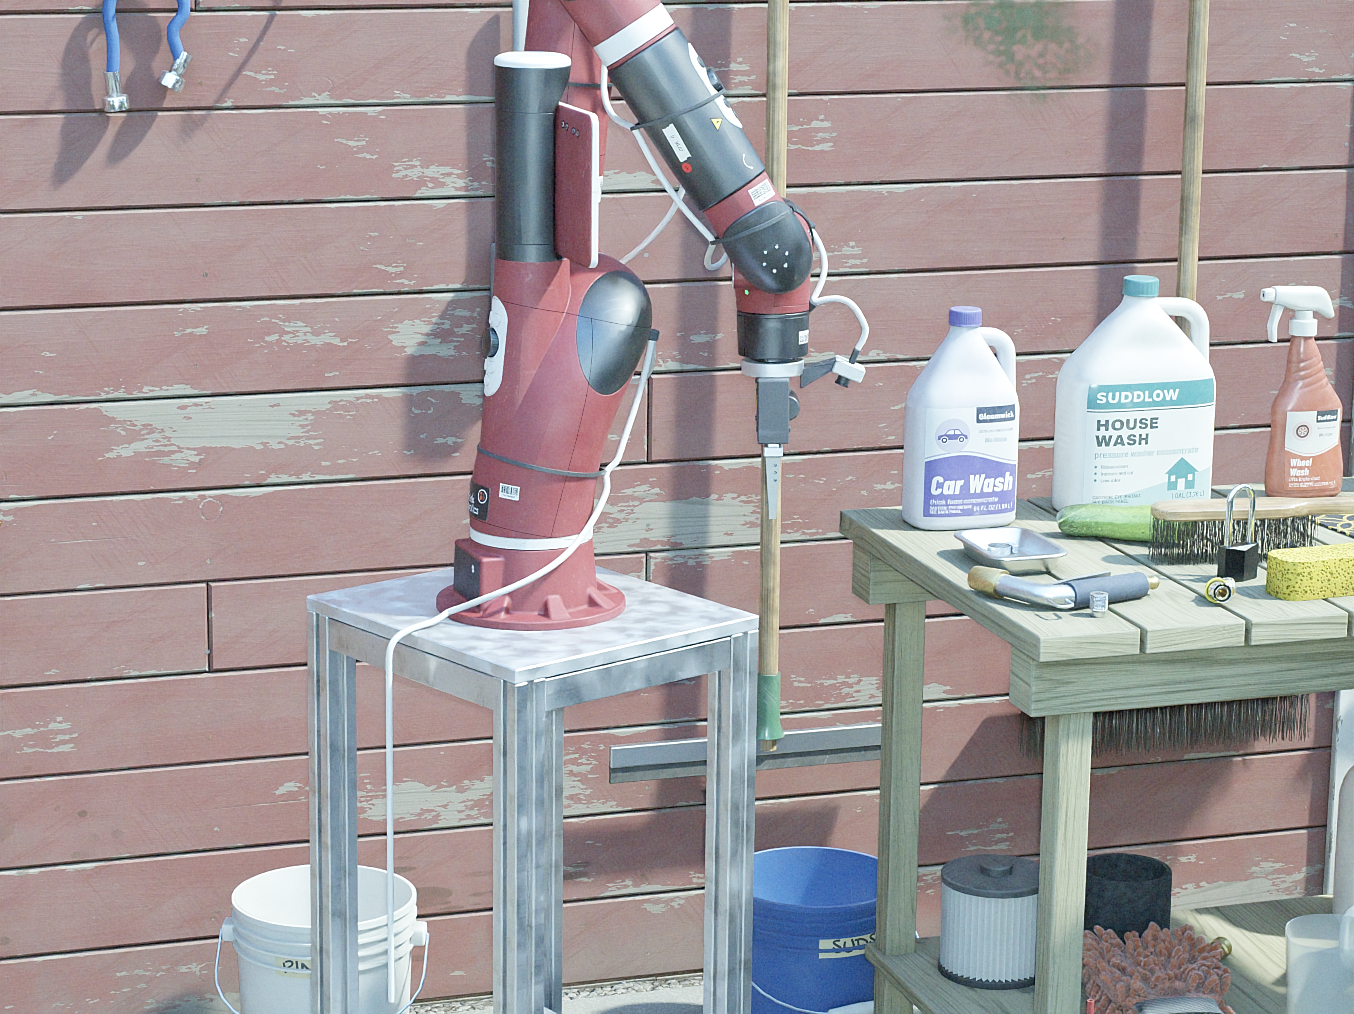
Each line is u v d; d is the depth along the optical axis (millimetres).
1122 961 4019
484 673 3510
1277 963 4183
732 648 3662
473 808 4612
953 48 4581
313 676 3749
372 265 4395
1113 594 3688
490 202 4425
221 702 4465
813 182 4561
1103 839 4935
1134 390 4039
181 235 4307
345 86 4330
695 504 4613
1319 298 4148
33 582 4349
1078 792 3670
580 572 3655
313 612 3732
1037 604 3670
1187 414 4069
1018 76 4620
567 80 3560
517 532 3620
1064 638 3576
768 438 3780
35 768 4406
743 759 3711
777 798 4759
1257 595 3744
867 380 4652
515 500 3613
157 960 4518
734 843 3719
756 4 4481
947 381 3984
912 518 4027
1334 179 4808
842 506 4683
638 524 4594
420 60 4353
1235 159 4752
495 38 4378
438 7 4355
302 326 4384
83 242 4270
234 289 4345
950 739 4818
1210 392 4079
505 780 3511
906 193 4607
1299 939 4266
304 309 4379
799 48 4511
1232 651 3679
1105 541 3985
